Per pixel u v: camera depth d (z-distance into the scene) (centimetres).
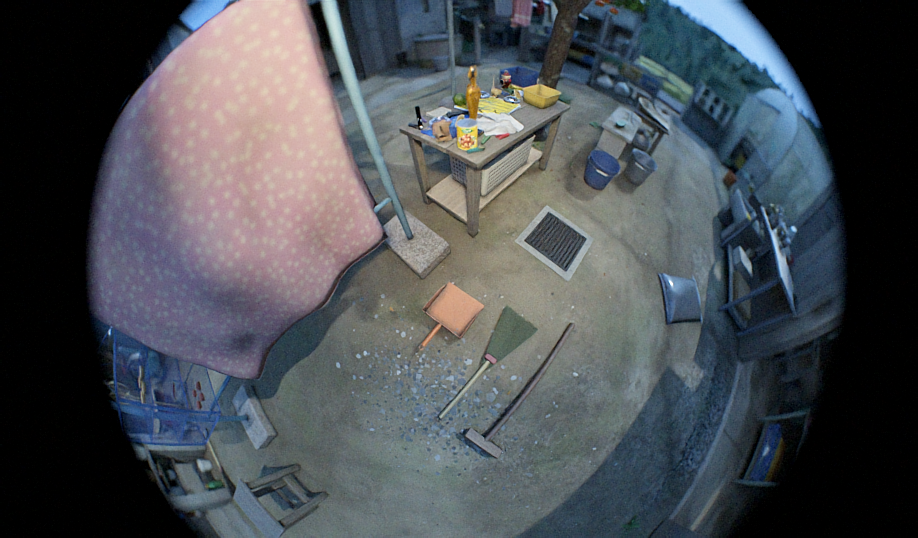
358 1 136.7
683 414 69.5
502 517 57.7
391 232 113.4
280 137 30.2
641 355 90.6
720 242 123.4
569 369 91.4
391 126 181.3
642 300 104.1
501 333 98.3
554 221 127.2
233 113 17.2
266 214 37.8
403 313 104.8
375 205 85.9
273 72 18.4
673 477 48.9
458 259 117.1
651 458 61.6
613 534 38.1
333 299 107.7
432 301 105.4
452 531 53.5
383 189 141.3
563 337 95.7
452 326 101.8
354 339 98.8
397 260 117.4
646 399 79.3
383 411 83.7
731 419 52.2
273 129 27.7
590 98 231.0
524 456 74.0
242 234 32.7
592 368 90.6
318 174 42.9
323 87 29.4
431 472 71.0
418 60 273.0
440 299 107.6
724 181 175.9
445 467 72.4
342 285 111.3
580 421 79.5
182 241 17.8
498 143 77.0
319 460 67.9
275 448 65.4
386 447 75.9
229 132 19.0
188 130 10.2
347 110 214.5
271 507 39.3
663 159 172.6
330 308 105.5
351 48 267.5
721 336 86.2
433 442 78.2
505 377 91.4
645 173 129.9
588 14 205.0
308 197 44.0
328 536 39.8
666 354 88.7
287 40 15.2
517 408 82.1
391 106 205.2
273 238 42.0
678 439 62.4
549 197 136.0
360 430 78.8
